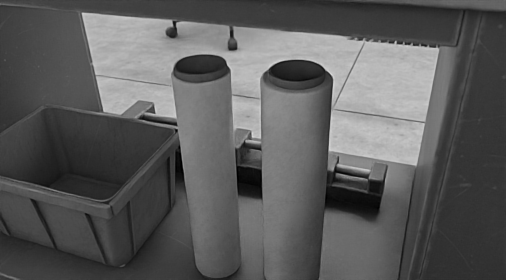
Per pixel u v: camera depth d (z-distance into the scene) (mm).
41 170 1196
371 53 2389
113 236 928
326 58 2358
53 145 1225
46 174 1213
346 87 2079
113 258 971
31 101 1297
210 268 929
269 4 468
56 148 1232
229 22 494
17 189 920
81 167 1243
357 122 1824
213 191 824
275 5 466
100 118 1142
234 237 907
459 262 544
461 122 458
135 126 1112
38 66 1300
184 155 806
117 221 912
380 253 997
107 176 1221
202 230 878
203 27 2823
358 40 2791
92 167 1228
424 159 740
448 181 496
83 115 1158
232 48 2478
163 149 1003
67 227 963
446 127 466
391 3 406
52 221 971
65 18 1364
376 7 432
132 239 980
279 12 468
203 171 800
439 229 531
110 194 1194
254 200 1160
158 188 1046
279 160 743
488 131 453
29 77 1276
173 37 2683
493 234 509
